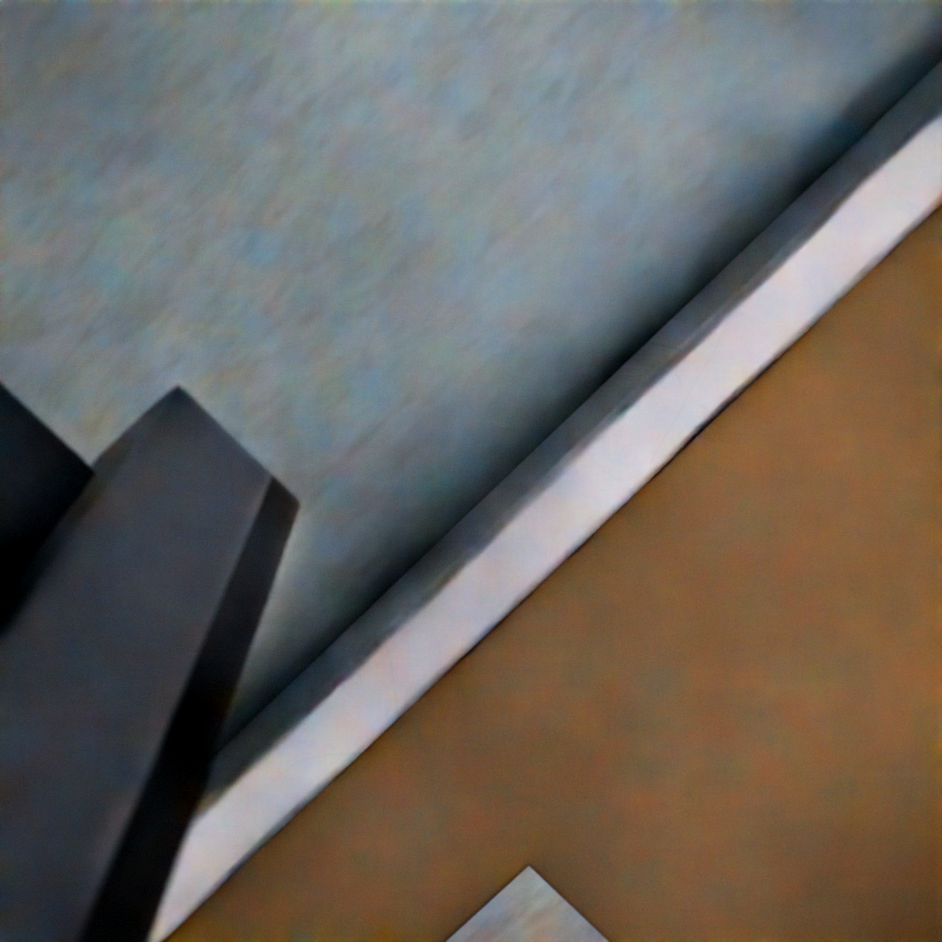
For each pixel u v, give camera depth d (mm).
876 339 226
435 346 233
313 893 235
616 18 225
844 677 237
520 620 229
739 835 241
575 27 225
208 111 221
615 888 241
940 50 231
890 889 246
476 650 229
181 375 229
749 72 229
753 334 217
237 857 226
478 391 235
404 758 232
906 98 226
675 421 219
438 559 228
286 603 239
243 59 220
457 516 239
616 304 234
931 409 229
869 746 240
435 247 229
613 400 222
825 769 240
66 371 227
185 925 234
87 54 218
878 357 226
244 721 243
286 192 225
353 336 231
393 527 238
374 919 237
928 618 236
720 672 235
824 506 231
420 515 238
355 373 232
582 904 241
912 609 236
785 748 239
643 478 220
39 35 217
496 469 238
